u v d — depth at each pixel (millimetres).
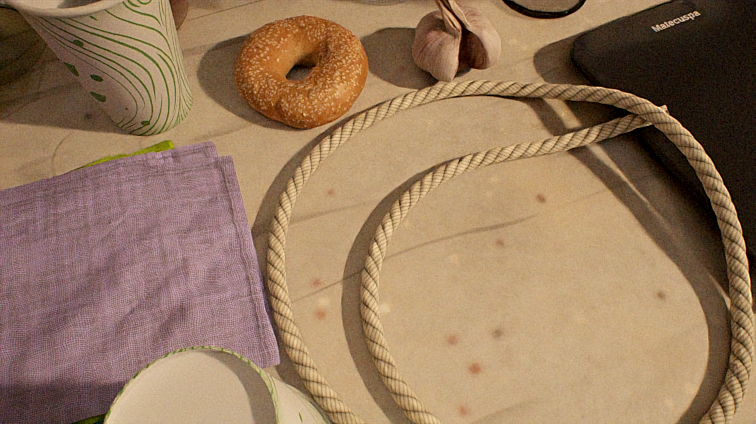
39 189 324
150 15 287
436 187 340
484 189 339
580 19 416
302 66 389
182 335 279
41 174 342
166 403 174
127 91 315
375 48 399
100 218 312
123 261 299
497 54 363
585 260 316
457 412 273
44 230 308
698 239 323
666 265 314
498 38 361
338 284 307
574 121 366
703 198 316
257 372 174
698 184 321
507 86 369
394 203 324
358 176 343
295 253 316
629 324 297
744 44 378
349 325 295
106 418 167
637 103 328
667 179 344
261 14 416
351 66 355
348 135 350
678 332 295
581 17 417
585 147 356
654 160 351
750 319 288
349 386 279
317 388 269
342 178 342
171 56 321
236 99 374
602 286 308
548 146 344
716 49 376
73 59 290
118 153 351
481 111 370
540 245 320
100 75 300
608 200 336
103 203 317
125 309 285
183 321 283
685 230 326
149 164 336
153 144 354
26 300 287
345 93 350
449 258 315
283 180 341
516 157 344
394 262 314
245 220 324
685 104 351
